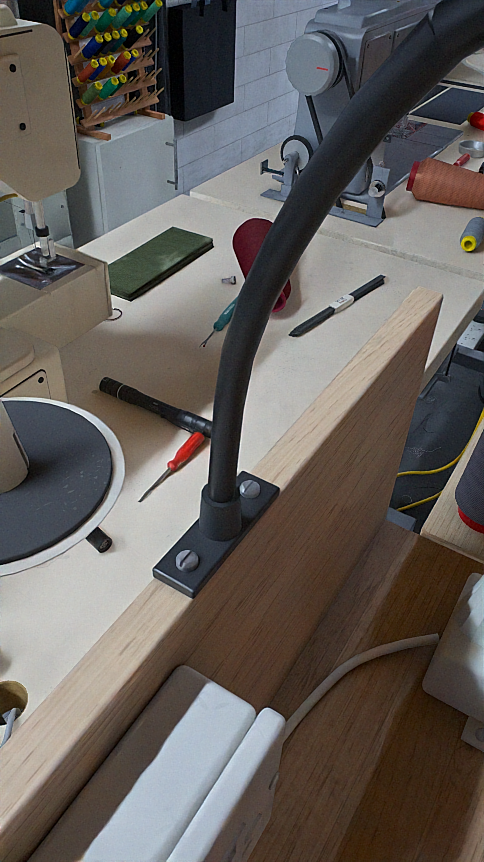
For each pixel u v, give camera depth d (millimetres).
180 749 214
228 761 215
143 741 215
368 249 983
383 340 357
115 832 195
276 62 3021
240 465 626
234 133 2945
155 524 568
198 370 738
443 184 1082
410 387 416
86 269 654
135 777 207
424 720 406
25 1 1830
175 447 642
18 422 353
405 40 118
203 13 2337
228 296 863
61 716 197
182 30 2312
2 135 496
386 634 450
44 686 455
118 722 212
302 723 402
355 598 471
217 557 237
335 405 313
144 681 218
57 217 1958
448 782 379
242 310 179
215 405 208
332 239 1004
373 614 462
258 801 232
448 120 1488
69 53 2022
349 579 483
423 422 1884
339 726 401
